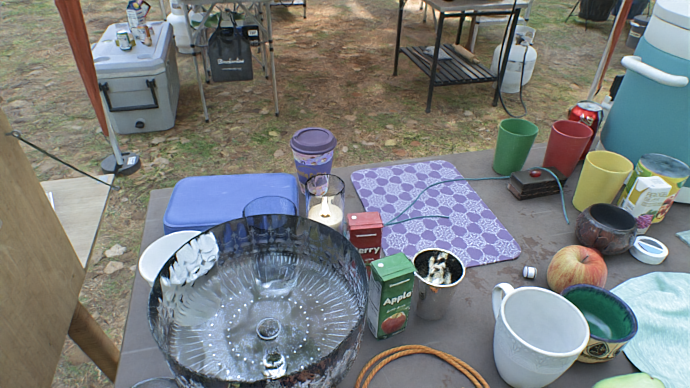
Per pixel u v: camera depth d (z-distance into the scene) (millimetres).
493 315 604
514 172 825
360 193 823
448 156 944
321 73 3620
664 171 724
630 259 698
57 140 2663
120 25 3065
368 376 523
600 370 539
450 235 731
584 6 4749
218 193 698
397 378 526
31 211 690
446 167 901
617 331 551
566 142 828
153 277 571
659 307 594
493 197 826
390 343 566
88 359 1477
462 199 813
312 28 4655
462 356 552
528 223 766
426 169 894
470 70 3092
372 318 558
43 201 734
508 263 686
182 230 645
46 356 676
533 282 655
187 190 703
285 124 2875
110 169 2332
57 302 734
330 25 4759
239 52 2533
